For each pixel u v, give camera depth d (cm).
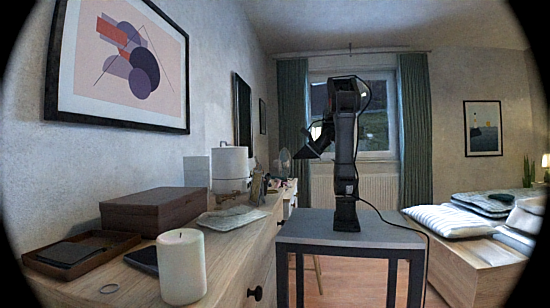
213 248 50.8
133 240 50.7
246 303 50.7
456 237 145.0
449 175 320.0
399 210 331.3
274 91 356.3
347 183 73.9
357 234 63.9
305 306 159.1
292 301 165.6
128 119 76.9
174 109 105.4
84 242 51.0
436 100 321.7
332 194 333.6
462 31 270.3
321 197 335.4
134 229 56.1
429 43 313.5
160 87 95.1
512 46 291.3
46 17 47.3
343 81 77.7
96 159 65.2
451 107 318.5
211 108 150.3
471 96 313.6
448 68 318.2
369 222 73.6
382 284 180.0
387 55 326.9
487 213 169.8
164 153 99.7
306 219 79.3
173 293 30.6
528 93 297.9
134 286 35.1
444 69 319.1
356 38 306.4
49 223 49.7
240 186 109.5
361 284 182.6
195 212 73.4
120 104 73.3
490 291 109.0
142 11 82.4
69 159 56.4
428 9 229.1
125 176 76.8
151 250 47.1
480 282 110.2
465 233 144.1
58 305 33.0
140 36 82.1
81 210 59.3
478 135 311.6
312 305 159.9
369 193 325.8
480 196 205.9
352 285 182.2
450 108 318.8
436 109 321.9
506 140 305.9
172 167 105.4
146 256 44.1
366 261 221.4
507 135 305.5
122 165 75.7
